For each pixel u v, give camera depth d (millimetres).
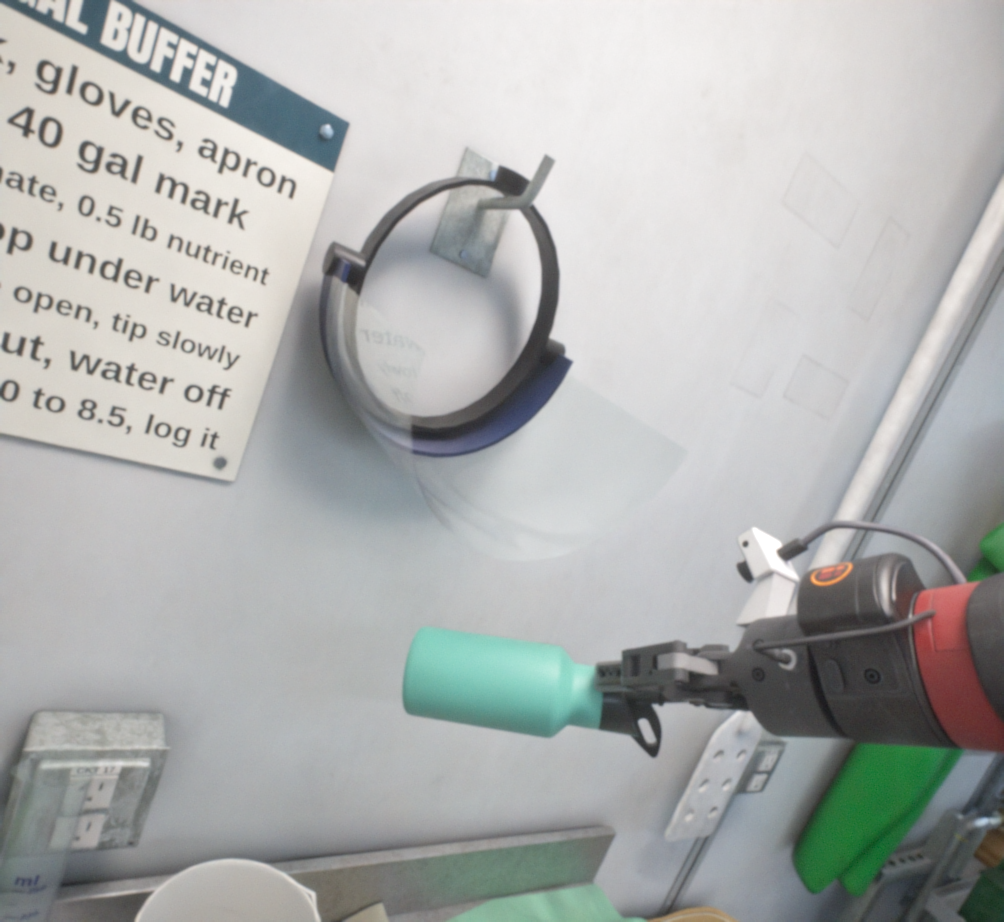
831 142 726
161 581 545
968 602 318
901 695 331
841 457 948
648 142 617
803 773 1257
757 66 645
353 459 588
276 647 618
